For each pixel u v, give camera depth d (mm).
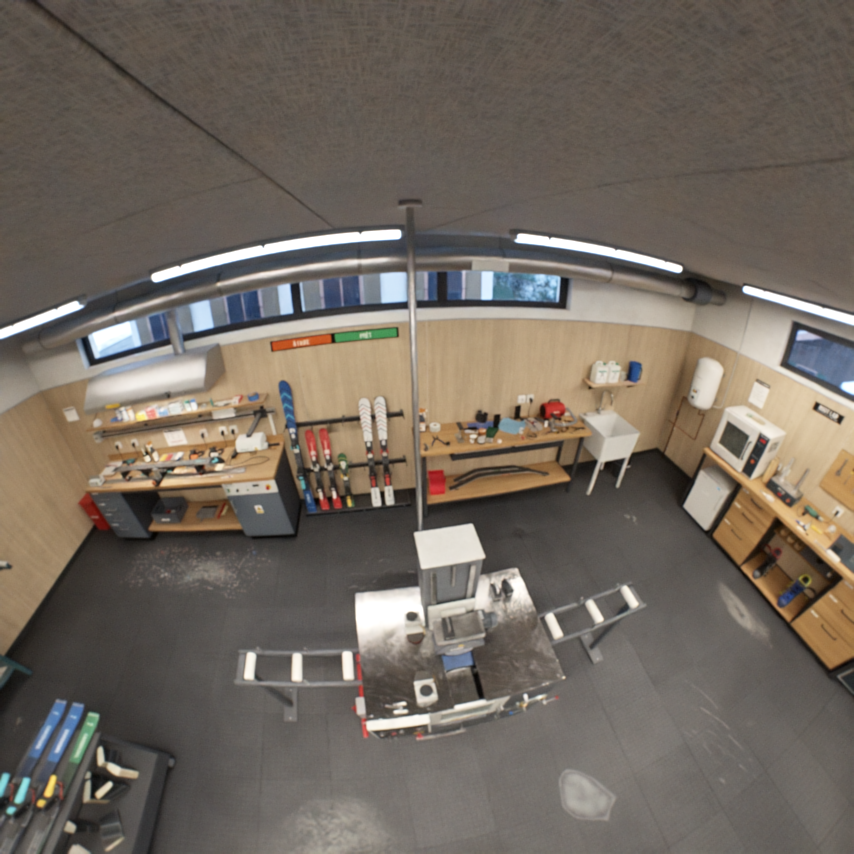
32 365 2027
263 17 82
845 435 1584
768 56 67
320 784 1271
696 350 3449
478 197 742
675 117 158
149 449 2770
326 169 414
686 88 118
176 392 2269
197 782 1104
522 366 3339
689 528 3090
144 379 2229
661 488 3762
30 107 73
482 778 1344
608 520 3376
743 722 1228
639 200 485
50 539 2134
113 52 69
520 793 1229
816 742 913
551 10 85
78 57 62
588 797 1131
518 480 3740
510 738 1578
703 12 60
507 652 1437
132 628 1976
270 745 1450
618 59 112
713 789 950
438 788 1298
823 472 1810
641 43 92
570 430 3368
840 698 1056
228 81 128
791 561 2094
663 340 3483
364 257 2129
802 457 2048
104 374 2210
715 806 867
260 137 238
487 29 106
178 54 88
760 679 1440
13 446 1809
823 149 111
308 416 3183
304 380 2988
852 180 125
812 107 83
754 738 1109
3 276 331
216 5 67
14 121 75
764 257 615
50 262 394
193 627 2164
